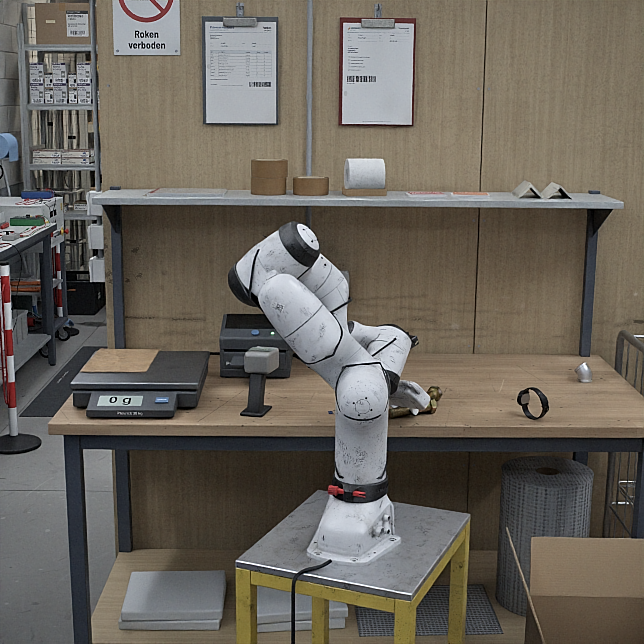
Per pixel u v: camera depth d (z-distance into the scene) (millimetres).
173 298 3311
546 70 3172
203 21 3119
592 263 3244
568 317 3336
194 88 3174
